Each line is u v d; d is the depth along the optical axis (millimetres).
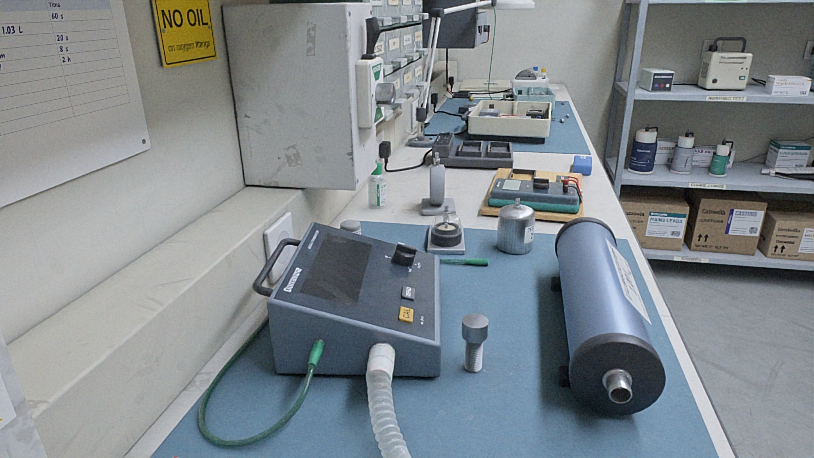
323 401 578
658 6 2608
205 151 793
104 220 605
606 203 1141
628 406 534
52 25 513
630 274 689
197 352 619
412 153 1539
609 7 2653
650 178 2543
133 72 626
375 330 582
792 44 2553
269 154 880
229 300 683
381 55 1056
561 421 546
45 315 535
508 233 897
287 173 886
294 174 885
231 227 747
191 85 748
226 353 663
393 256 738
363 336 585
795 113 2664
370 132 935
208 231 734
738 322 2331
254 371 626
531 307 751
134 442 521
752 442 1694
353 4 795
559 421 546
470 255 908
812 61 2399
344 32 779
